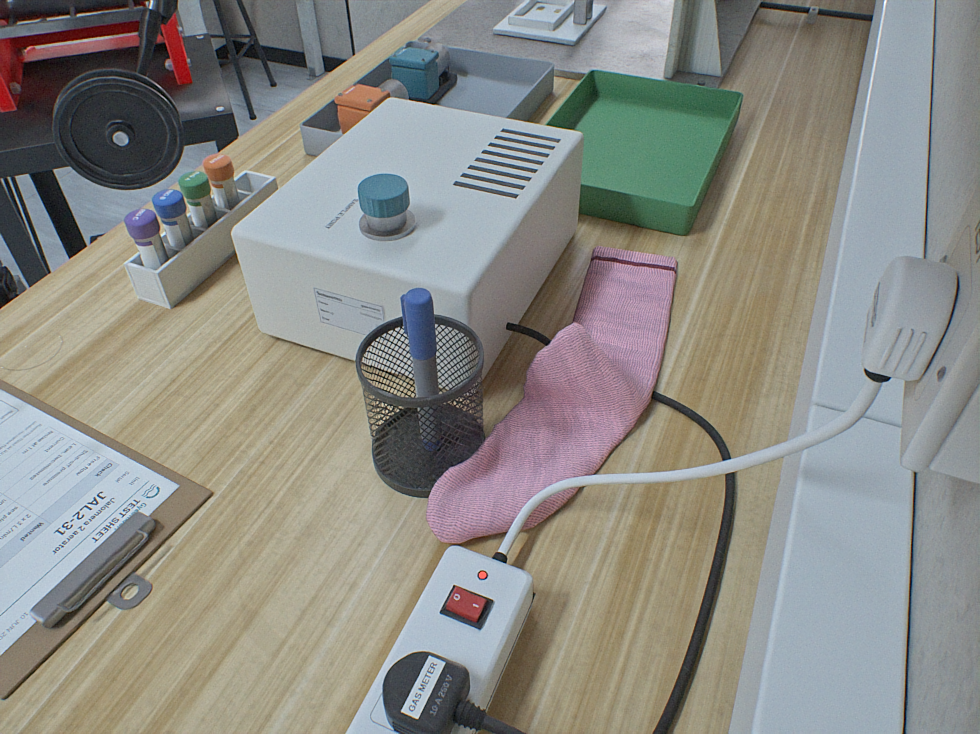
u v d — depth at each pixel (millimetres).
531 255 625
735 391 598
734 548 496
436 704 369
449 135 676
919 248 519
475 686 396
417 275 529
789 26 1148
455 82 1008
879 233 533
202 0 3098
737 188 816
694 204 729
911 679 307
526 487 518
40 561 491
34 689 435
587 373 550
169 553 499
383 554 496
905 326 266
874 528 358
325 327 602
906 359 273
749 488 530
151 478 539
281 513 520
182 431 575
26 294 699
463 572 445
